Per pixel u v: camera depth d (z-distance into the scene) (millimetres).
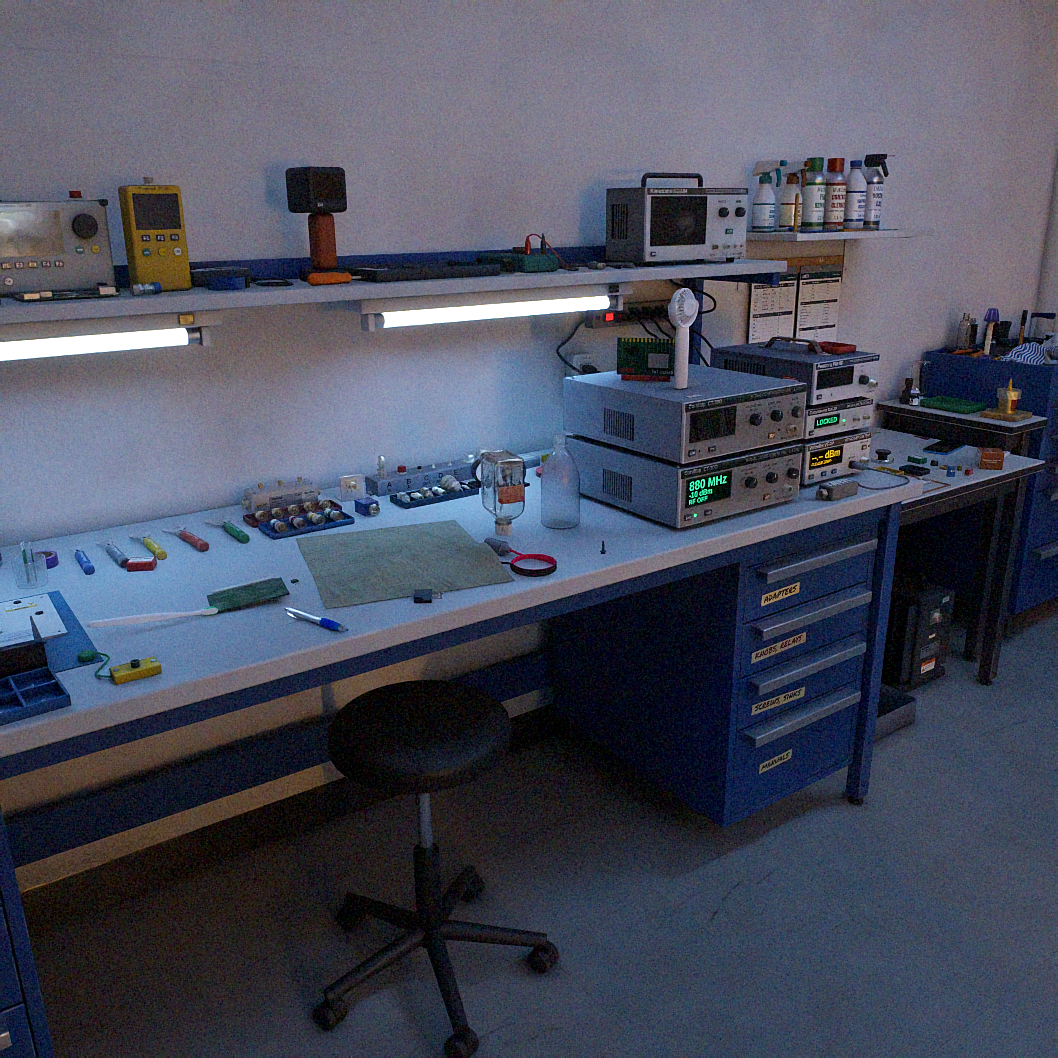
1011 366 3055
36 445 1789
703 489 1825
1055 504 3177
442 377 2251
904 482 2141
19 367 1740
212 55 1795
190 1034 1757
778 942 1962
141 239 1596
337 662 1441
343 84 1948
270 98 1874
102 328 1528
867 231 2615
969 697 2928
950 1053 1697
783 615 2050
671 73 2410
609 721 2411
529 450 2450
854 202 2782
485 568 1644
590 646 2418
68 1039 1748
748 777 2135
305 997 1838
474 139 2146
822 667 2133
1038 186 3473
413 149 2069
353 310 1801
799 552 2038
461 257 2130
